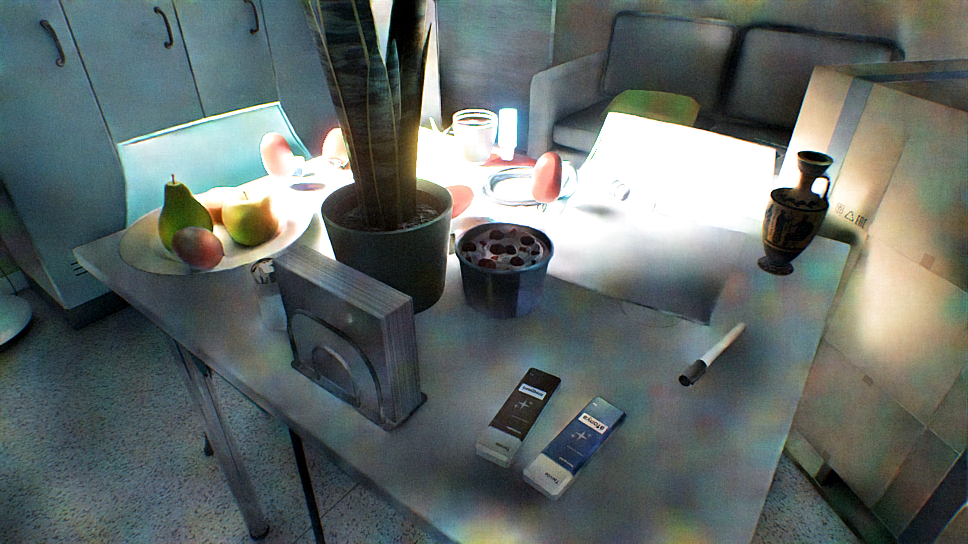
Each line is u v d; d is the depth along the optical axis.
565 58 2.894
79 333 1.739
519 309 0.628
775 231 0.682
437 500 0.435
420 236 0.566
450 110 3.316
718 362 0.573
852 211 1.063
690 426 0.500
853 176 1.050
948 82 1.005
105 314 1.808
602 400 0.508
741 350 0.590
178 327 0.615
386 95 0.490
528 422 0.485
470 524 0.417
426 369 0.562
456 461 0.466
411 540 1.168
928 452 0.976
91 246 0.766
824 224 1.133
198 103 1.790
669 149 1.076
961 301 0.881
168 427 1.420
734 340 0.604
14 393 1.514
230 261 0.703
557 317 0.637
